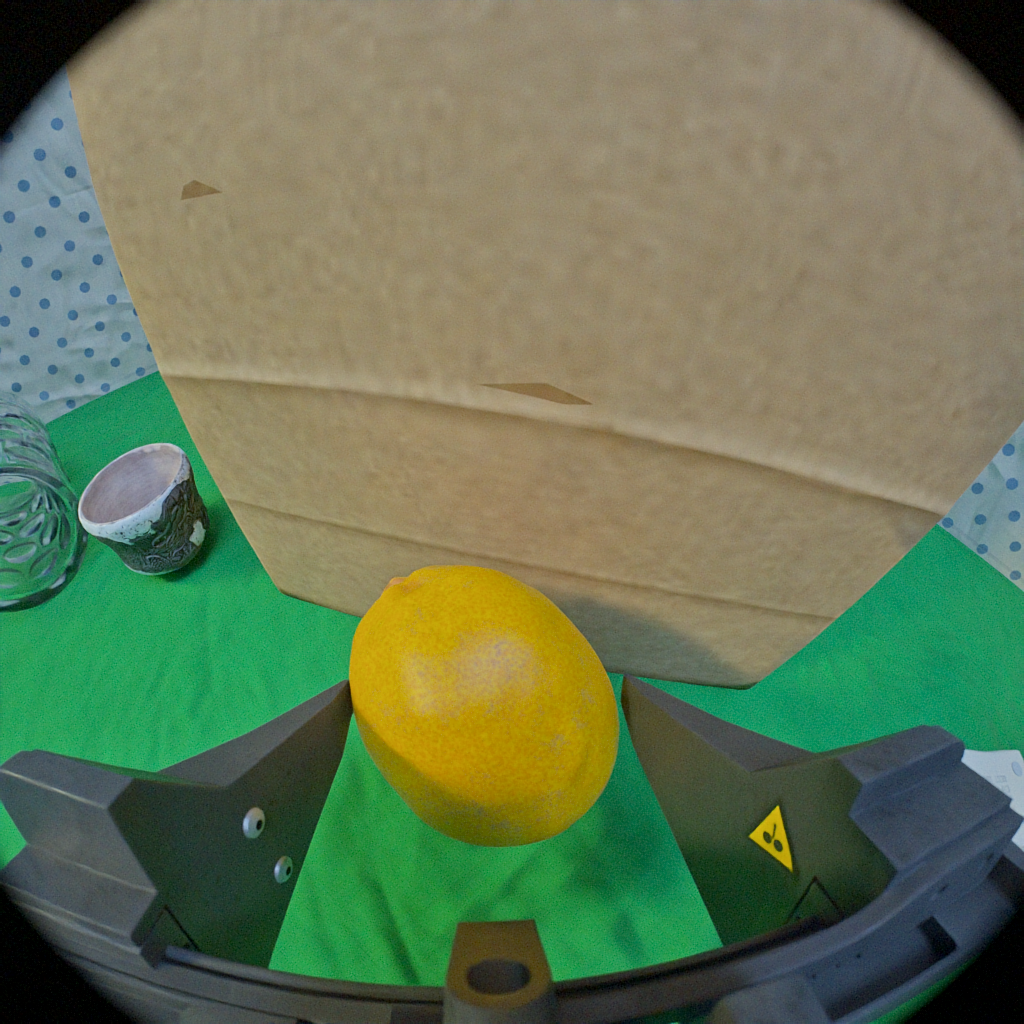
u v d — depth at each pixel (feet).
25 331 0.877
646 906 0.427
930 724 0.594
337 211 0.243
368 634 0.348
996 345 0.195
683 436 0.332
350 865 0.441
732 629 0.530
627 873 0.460
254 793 0.203
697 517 0.395
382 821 0.491
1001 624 0.767
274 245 0.265
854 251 0.195
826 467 0.318
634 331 0.276
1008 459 0.800
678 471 0.361
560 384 0.320
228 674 0.608
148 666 0.586
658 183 0.202
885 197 0.166
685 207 0.208
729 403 0.301
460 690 0.295
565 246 0.243
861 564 0.394
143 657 0.595
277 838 0.216
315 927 0.374
